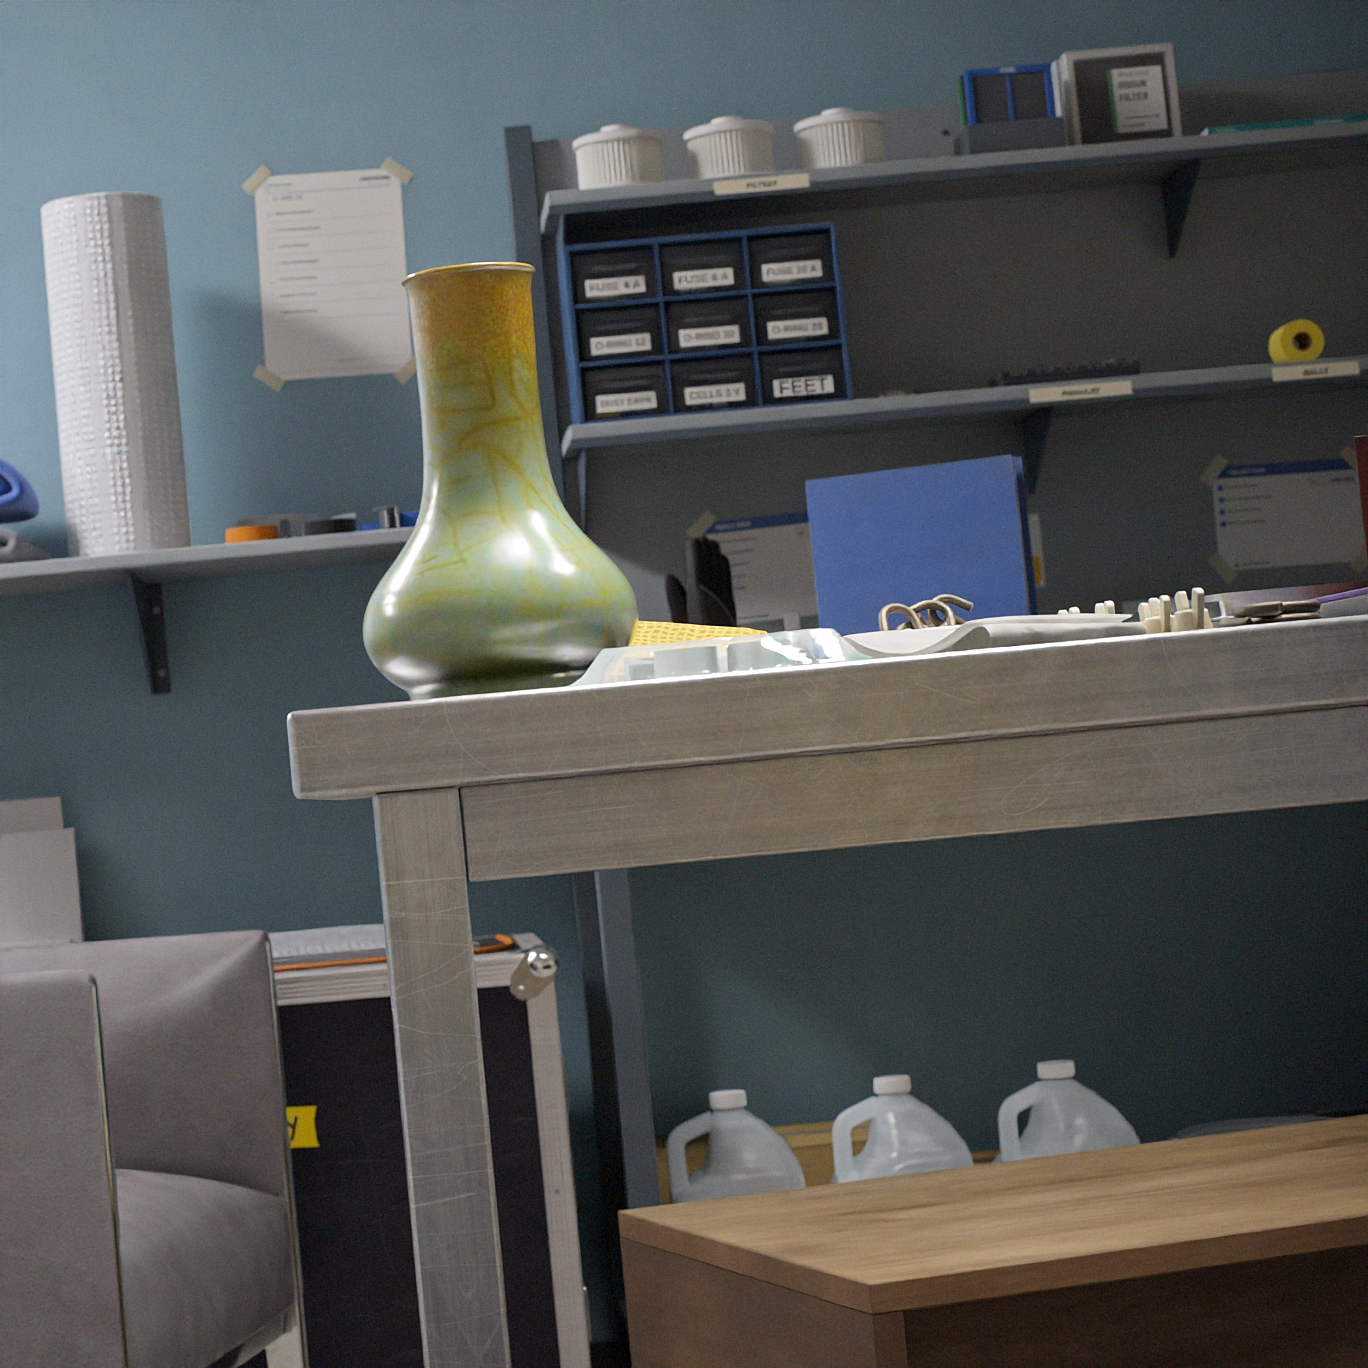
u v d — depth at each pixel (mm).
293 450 4766
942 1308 2632
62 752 4744
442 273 1794
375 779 1501
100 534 4506
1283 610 1585
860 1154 4264
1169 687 1500
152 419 4525
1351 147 4577
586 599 1755
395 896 1533
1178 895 4716
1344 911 4713
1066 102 4620
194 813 4737
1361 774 1540
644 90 4791
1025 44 4789
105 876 4733
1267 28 4787
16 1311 3114
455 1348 1521
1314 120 4507
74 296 4530
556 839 1542
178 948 3763
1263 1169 3010
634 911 4723
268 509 4761
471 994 1530
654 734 1501
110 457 4506
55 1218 3110
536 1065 3991
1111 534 4710
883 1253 2714
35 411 4772
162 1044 3704
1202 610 1650
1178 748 1541
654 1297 3057
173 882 4731
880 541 4181
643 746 1501
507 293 1798
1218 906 4715
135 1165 3692
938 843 4724
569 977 4718
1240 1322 2697
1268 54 4785
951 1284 2582
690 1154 4376
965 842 4724
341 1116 3991
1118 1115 4185
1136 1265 2623
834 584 4207
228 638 4751
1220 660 1500
